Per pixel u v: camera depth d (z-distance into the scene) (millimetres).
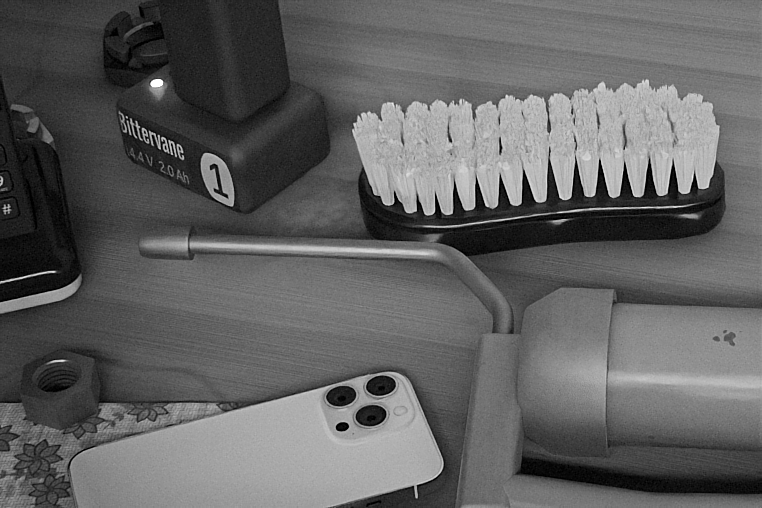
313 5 1134
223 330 920
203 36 940
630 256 949
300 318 924
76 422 870
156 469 836
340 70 1082
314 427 852
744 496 785
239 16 935
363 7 1130
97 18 1133
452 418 869
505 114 954
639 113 954
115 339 918
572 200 945
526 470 843
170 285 947
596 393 802
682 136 936
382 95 1062
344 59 1090
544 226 945
